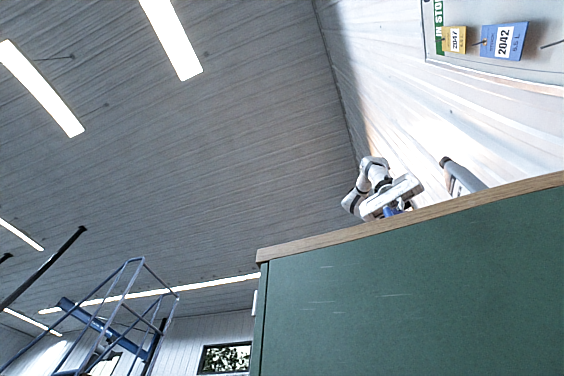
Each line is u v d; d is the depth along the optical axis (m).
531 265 0.310
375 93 1.729
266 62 3.617
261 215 5.246
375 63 1.456
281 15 3.256
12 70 2.888
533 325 0.263
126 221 5.512
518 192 0.404
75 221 5.585
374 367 0.285
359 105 2.526
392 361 0.284
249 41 3.446
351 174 4.625
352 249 0.450
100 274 6.785
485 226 0.379
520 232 0.349
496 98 0.562
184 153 4.502
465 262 0.346
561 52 0.367
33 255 6.435
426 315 0.311
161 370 6.534
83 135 4.340
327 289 0.403
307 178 4.705
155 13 2.521
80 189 5.056
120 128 4.250
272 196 4.959
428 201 1.227
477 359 0.256
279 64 3.627
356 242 0.460
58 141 4.422
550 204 0.367
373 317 0.337
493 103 0.577
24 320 8.663
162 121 4.164
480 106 0.629
